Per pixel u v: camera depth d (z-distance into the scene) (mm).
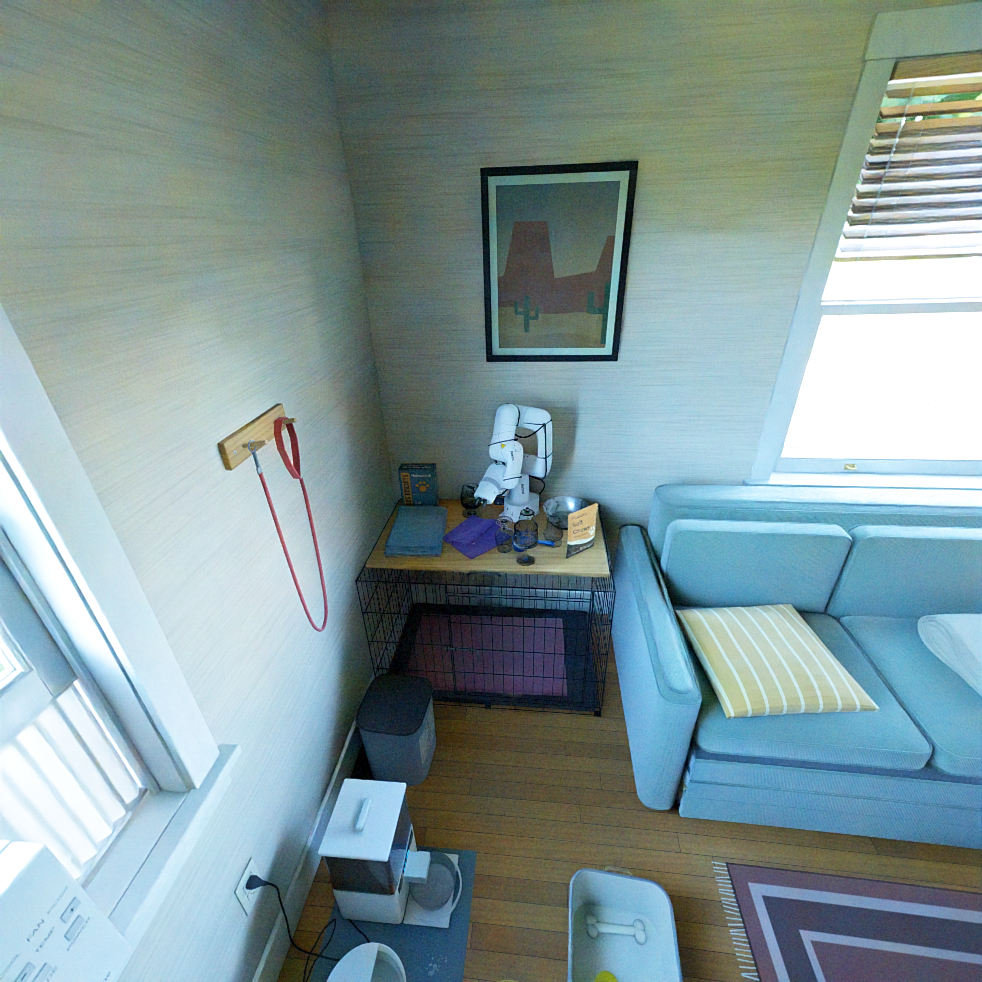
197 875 1008
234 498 1082
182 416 922
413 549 1806
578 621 2409
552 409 1988
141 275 826
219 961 1092
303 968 1335
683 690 1351
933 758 1383
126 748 894
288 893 1369
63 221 696
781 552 1732
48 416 661
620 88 1486
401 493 2093
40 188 666
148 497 848
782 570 1761
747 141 1519
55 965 638
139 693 838
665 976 1277
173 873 920
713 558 1767
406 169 1637
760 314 1747
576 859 1533
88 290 733
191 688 967
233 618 1091
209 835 1039
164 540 886
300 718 1415
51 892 627
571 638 2312
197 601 975
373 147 1616
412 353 1932
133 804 941
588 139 1552
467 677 2113
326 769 1604
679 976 1177
